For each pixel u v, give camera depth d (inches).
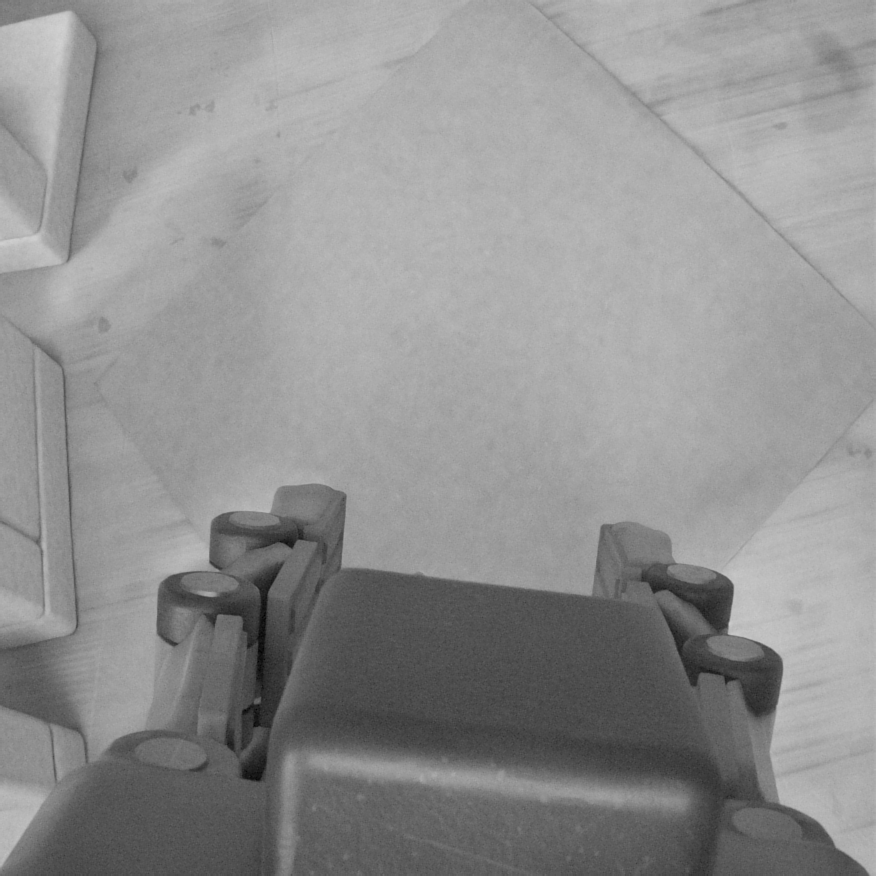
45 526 13.89
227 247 15.00
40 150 15.20
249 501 14.09
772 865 4.65
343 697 3.51
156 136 15.79
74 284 15.49
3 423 13.34
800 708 12.19
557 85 14.57
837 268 13.27
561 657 3.99
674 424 13.19
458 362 13.94
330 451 14.01
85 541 14.51
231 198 15.26
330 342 14.36
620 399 13.40
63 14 15.74
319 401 14.20
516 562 13.20
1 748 11.99
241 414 14.39
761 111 13.95
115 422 14.82
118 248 15.47
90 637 14.18
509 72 14.76
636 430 13.27
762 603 12.56
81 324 15.30
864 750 11.93
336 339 14.36
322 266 14.65
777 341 13.16
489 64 14.85
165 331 14.91
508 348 13.85
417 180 14.65
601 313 13.70
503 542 13.29
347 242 14.65
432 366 13.99
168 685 6.42
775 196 13.65
